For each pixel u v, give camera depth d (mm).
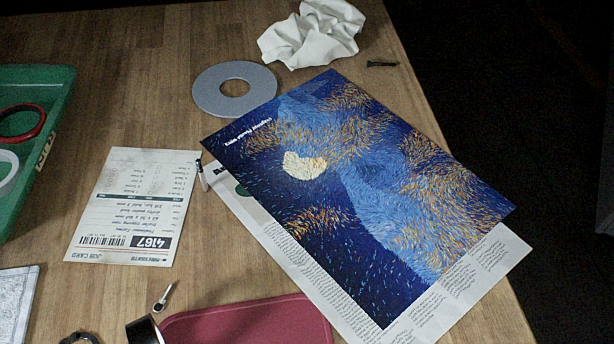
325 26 677
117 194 504
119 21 703
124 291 436
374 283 444
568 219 1532
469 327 421
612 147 1554
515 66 2021
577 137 1763
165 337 408
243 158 537
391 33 697
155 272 449
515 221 1523
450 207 500
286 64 621
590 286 1385
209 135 561
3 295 427
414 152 548
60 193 505
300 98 602
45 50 657
